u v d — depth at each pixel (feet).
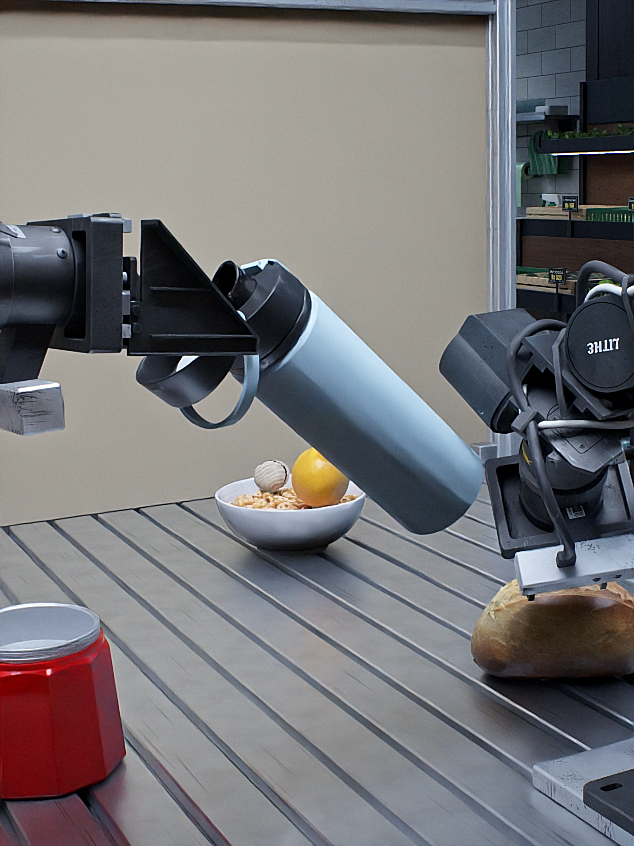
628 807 2.510
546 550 2.829
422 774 2.865
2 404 2.265
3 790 2.772
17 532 4.947
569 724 3.102
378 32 5.407
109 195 5.012
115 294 2.251
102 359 5.104
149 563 4.505
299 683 3.403
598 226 15.594
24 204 4.872
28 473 5.044
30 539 4.845
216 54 5.111
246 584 4.295
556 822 2.633
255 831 2.632
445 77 5.581
